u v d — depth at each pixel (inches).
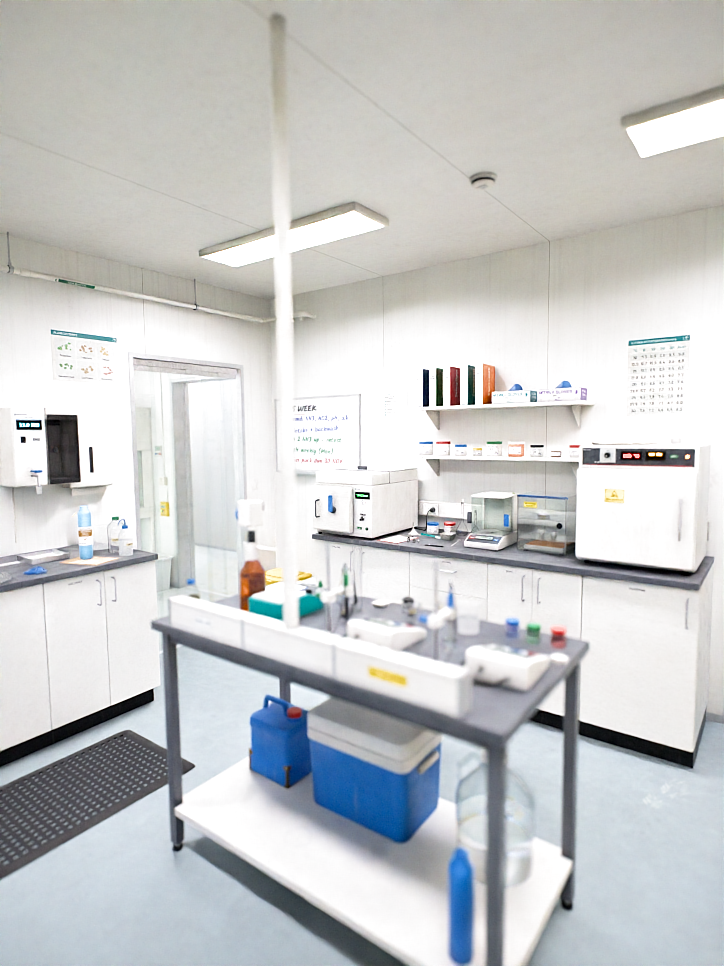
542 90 74.65
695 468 101.26
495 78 71.99
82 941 70.50
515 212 116.30
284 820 81.59
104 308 144.15
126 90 73.58
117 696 123.60
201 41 64.57
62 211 112.99
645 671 105.82
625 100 77.15
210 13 60.29
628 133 82.82
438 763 82.71
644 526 105.30
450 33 63.75
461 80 72.32
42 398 133.08
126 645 124.80
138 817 93.24
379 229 125.13
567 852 73.54
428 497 159.11
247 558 85.18
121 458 149.57
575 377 133.11
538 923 64.05
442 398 148.99
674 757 106.51
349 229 120.43
